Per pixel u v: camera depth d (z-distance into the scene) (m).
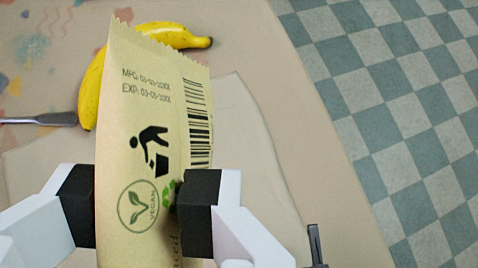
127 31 0.087
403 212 1.251
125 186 0.085
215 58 0.400
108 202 0.084
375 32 1.509
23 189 0.340
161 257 0.094
